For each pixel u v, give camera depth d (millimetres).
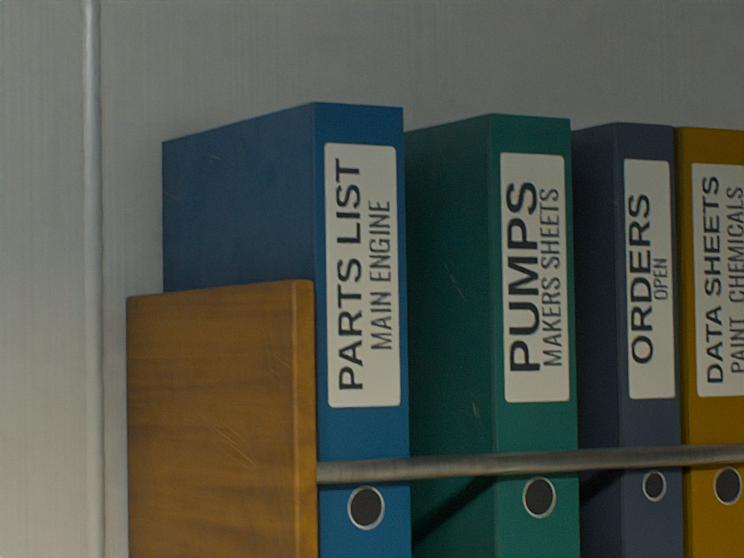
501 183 1216
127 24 1342
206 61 1373
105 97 1330
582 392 1295
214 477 1197
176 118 1358
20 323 1290
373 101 1444
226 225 1248
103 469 1313
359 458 1152
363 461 1139
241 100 1386
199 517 1215
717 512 1294
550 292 1231
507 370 1211
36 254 1298
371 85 1444
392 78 1454
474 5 1496
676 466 1278
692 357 1290
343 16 1434
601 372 1278
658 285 1278
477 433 1223
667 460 1256
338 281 1150
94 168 1320
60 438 1301
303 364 1112
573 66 1544
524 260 1222
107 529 1315
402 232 1175
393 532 1161
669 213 1286
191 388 1228
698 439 1289
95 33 1326
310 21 1419
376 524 1155
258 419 1146
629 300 1265
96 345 1314
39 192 1302
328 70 1425
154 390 1278
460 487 1239
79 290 1313
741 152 1322
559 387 1231
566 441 1232
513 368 1213
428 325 1275
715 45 1623
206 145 1276
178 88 1360
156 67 1352
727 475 1301
